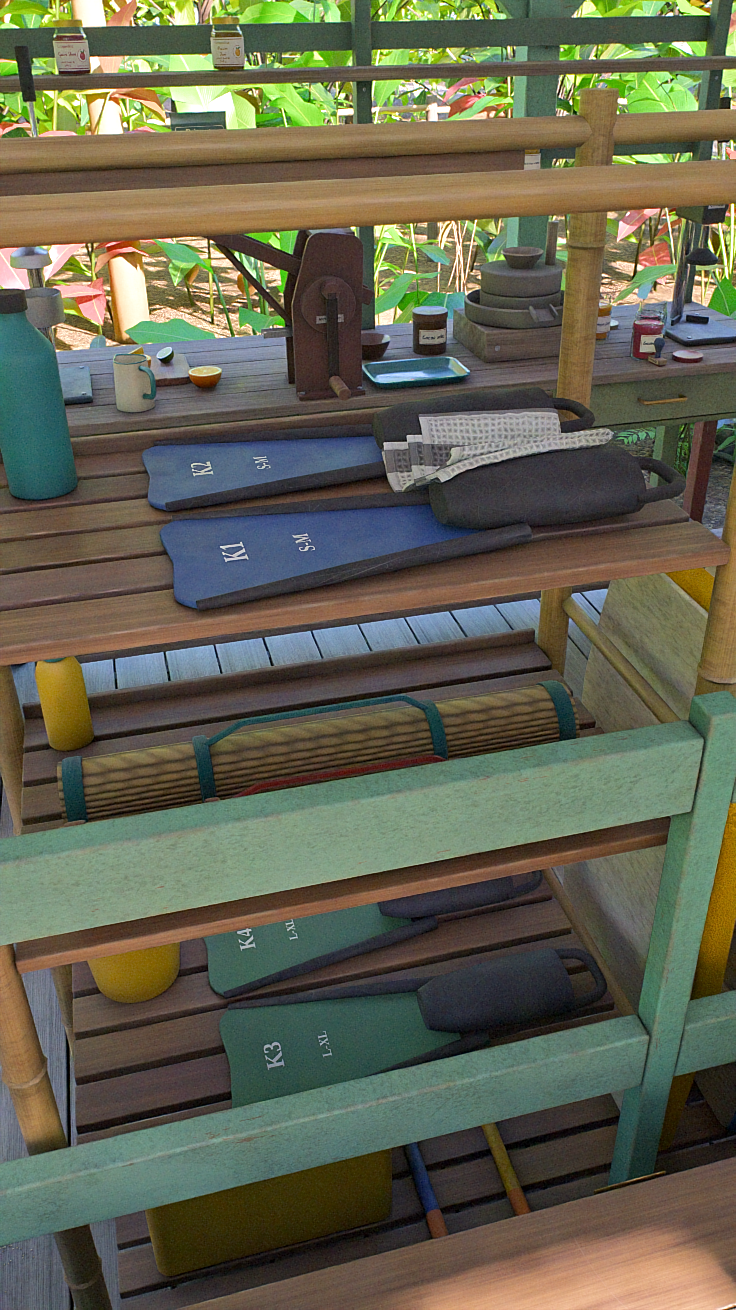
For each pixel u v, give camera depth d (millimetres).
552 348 2572
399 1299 988
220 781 1129
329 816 916
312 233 2203
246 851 912
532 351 2563
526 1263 1015
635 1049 1210
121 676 2970
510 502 962
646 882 1439
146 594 906
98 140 1023
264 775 1139
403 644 3098
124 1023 1381
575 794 979
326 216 731
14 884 867
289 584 892
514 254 2517
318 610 890
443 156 1134
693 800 1029
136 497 1097
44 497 1080
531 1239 1035
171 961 1405
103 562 975
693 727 1003
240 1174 1140
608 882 1566
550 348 2571
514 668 1430
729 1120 1608
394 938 1476
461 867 1101
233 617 873
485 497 959
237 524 1007
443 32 2550
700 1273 1005
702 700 996
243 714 1351
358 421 1258
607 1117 1662
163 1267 1448
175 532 994
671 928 1117
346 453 1164
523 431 1133
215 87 4153
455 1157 1609
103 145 1023
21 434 1044
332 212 730
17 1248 1599
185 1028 1369
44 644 842
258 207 716
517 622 3199
